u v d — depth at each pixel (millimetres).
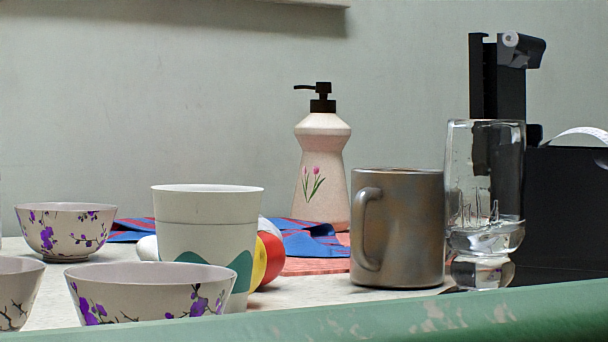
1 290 670
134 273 735
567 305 226
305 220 1419
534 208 1001
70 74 1402
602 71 2036
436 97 1785
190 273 734
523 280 1007
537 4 1921
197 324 182
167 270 738
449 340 206
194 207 772
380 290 993
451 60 1802
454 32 1803
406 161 1752
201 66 1519
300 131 1425
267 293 963
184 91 1505
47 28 1380
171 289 648
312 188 1421
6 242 1279
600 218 978
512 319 217
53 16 1385
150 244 1039
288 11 1603
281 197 1610
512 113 1074
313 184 1421
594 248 981
